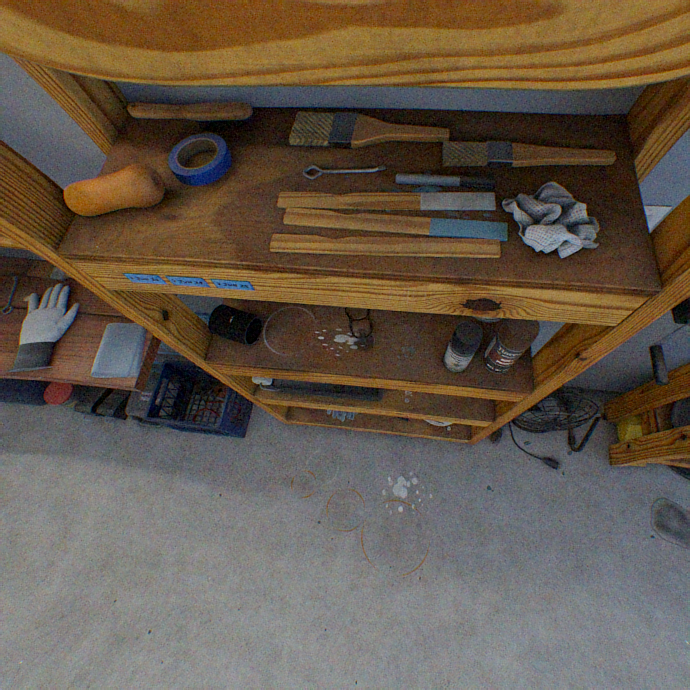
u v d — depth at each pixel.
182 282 0.566
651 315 0.499
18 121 0.727
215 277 0.543
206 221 0.529
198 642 1.460
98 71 0.280
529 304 0.512
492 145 0.533
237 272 0.523
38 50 0.280
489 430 1.341
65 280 1.077
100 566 1.587
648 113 0.511
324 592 1.498
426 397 1.238
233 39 0.245
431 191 0.523
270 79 0.267
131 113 0.580
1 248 1.168
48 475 1.752
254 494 1.662
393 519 1.588
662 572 1.461
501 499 1.592
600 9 0.216
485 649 1.393
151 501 1.676
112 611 1.524
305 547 1.567
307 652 1.422
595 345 0.606
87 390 1.894
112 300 0.660
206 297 1.318
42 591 1.578
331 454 1.708
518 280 0.461
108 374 0.944
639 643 1.392
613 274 0.455
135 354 0.960
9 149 0.479
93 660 1.480
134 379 0.940
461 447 1.685
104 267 0.553
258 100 0.613
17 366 0.951
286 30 0.236
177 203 0.546
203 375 1.882
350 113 0.578
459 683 1.363
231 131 0.600
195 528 1.621
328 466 1.688
